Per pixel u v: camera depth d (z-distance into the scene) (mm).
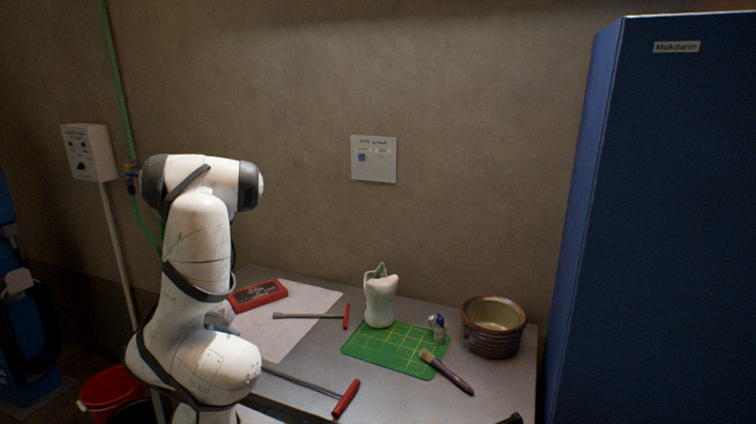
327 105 1400
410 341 1256
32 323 2109
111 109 1819
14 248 1966
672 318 752
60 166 2096
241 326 1339
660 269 734
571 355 851
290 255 1677
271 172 1582
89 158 1836
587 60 1068
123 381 2109
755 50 595
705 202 676
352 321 1362
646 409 824
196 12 1489
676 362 773
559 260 1203
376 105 1332
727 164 649
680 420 805
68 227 2239
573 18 1051
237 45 1465
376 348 1226
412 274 1478
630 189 713
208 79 1561
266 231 1687
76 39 1769
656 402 812
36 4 1797
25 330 2082
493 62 1157
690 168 670
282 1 1346
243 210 782
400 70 1266
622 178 713
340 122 1401
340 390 1070
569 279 908
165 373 673
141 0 1568
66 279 2416
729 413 765
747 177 645
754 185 644
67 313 2537
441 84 1231
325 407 1017
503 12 1108
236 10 1423
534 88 1137
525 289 1329
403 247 1458
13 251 1992
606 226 747
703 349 748
